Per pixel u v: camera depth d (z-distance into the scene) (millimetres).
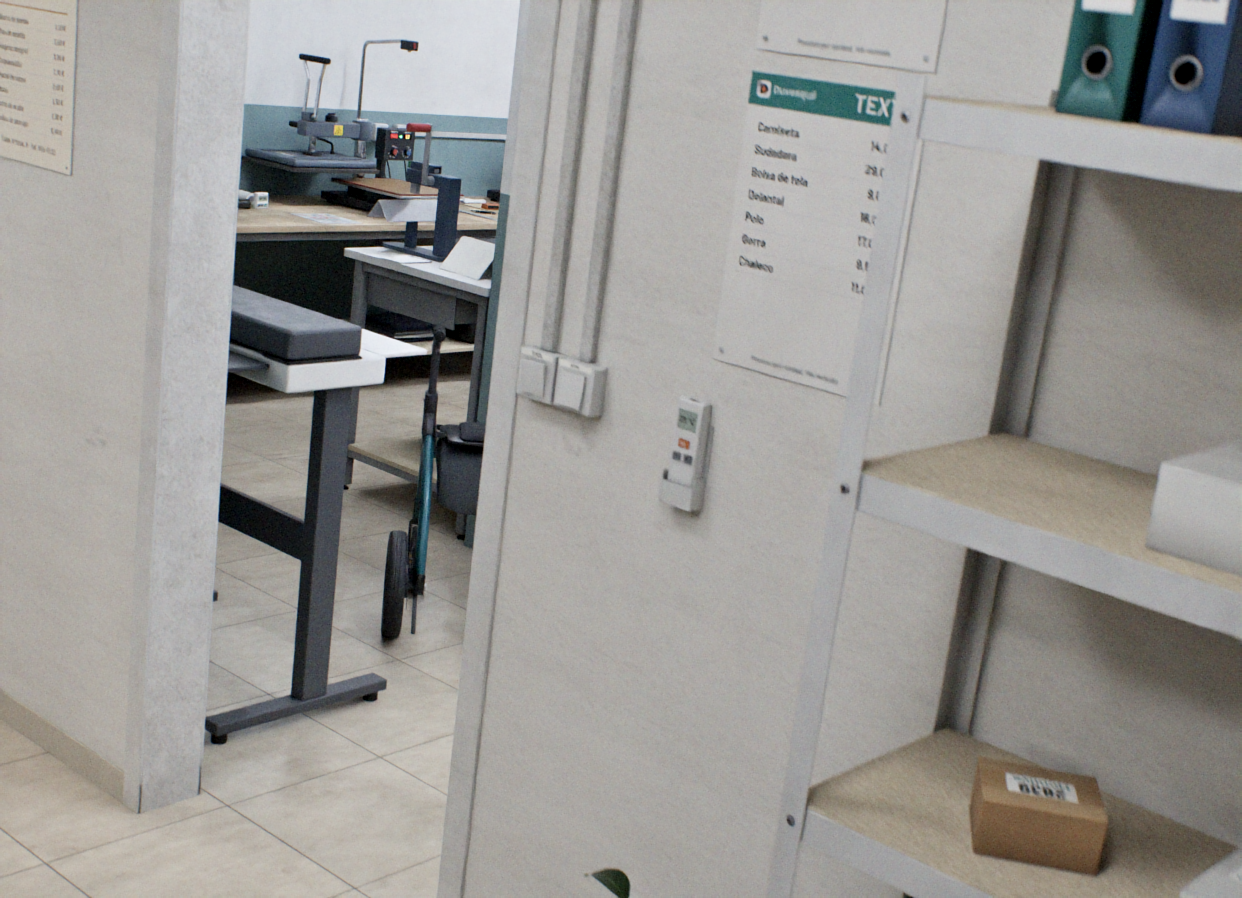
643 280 2570
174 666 3677
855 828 1950
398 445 6279
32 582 3912
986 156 2162
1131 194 2040
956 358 2225
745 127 2406
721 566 2533
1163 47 1645
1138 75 1685
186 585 3643
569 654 2769
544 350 2703
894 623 2338
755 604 2498
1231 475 1680
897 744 2358
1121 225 2053
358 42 8158
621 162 2572
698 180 2477
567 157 2623
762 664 2502
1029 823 1902
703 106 2455
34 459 3841
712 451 2519
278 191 8036
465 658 2928
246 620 4890
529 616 2821
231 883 3477
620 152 2567
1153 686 2094
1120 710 2127
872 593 2357
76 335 3662
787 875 2016
